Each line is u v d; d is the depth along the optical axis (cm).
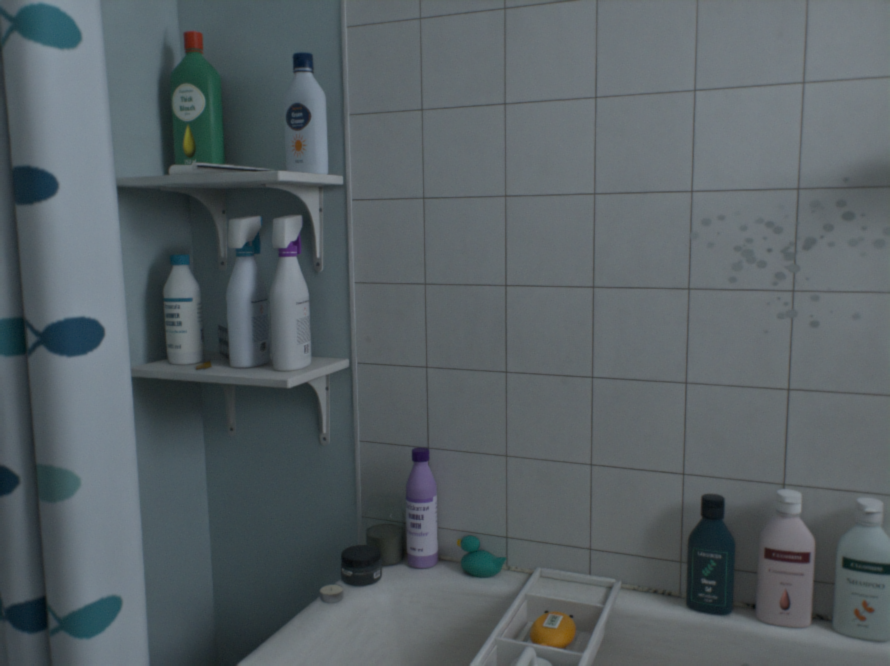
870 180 116.2
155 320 154.9
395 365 149.8
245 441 165.5
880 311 118.1
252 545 168.6
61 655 90.8
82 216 87.7
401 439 151.5
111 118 142.6
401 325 148.2
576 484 139.6
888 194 115.6
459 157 139.4
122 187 145.7
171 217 157.7
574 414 138.0
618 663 133.0
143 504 154.0
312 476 160.4
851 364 120.5
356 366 152.8
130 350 149.2
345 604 135.1
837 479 123.5
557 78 131.1
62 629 90.3
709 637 127.4
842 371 121.2
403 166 143.6
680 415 131.2
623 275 131.5
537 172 134.5
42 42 82.5
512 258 138.3
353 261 149.9
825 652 121.2
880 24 113.1
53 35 83.3
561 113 131.7
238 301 142.3
